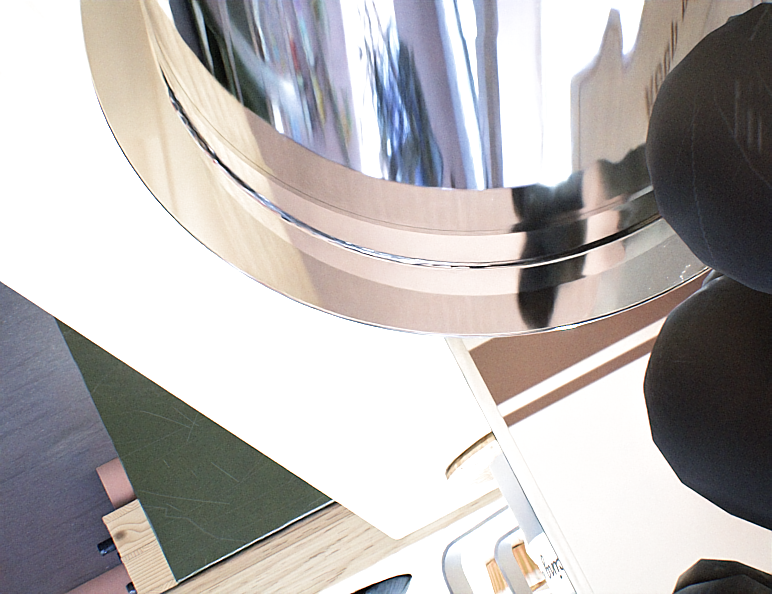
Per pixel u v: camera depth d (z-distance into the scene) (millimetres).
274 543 1011
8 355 3467
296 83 172
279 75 173
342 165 185
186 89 199
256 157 196
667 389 115
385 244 199
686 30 167
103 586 5689
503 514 865
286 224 204
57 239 360
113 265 388
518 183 184
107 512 4996
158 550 4434
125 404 1036
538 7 154
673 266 200
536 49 160
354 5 155
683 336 115
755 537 500
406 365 598
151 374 474
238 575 1010
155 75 211
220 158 205
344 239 201
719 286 117
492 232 194
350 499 773
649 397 118
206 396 517
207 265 416
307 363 537
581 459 510
